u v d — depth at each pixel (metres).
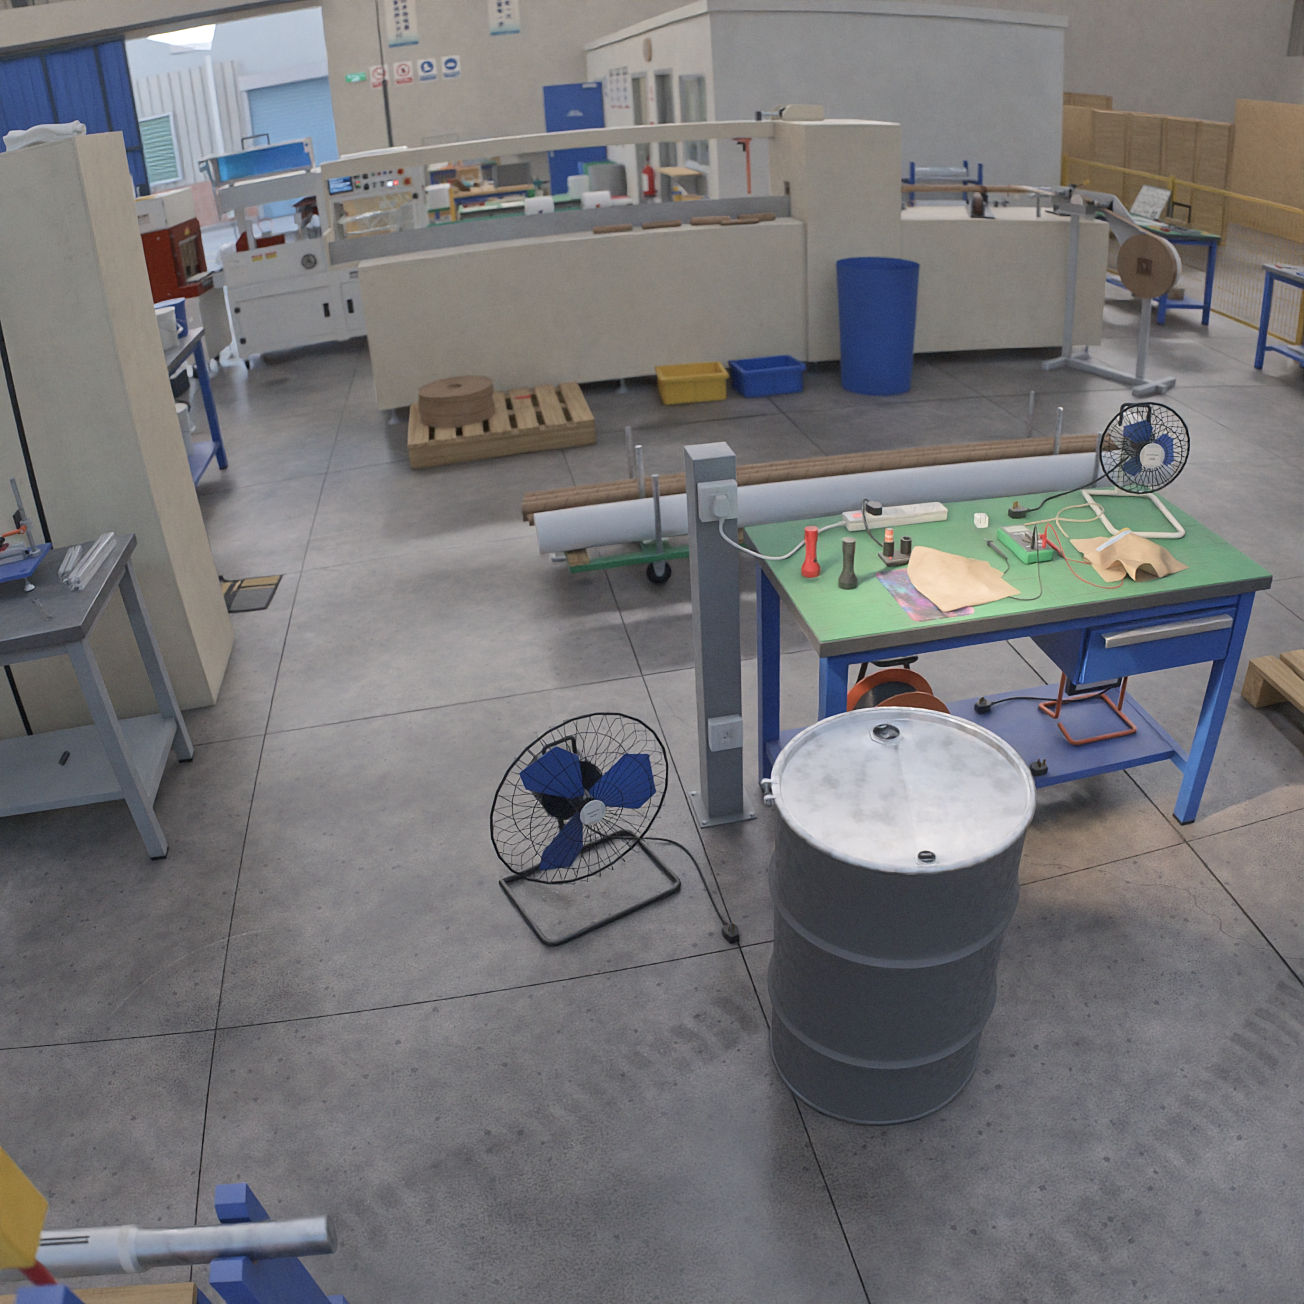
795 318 6.303
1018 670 3.468
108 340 2.801
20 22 13.132
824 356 6.435
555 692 3.494
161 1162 1.965
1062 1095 2.045
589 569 3.957
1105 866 2.635
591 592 4.092
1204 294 7.826
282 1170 1.968
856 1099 2.001
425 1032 2.298
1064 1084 2.069
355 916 2.628
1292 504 4.641
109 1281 1.708
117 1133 2.022
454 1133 2.060
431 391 5.567
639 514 3.948
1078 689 2.807
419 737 3.309
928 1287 1.704
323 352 8.024
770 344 6.364
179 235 7.230
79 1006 2.343
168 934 2.572
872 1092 1.976
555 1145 2.032
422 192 7.373
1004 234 6.241
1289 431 5.594
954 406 5.915
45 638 2.377
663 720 3.325
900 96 8.924
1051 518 2.595
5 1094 2.089
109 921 2.611
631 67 12.011
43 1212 0.866
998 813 1.762
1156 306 8.502
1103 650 2.327
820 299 6.226
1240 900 2.473
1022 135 9.322
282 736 3.349
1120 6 16.467
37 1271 0.879
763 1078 2.157
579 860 2.786
